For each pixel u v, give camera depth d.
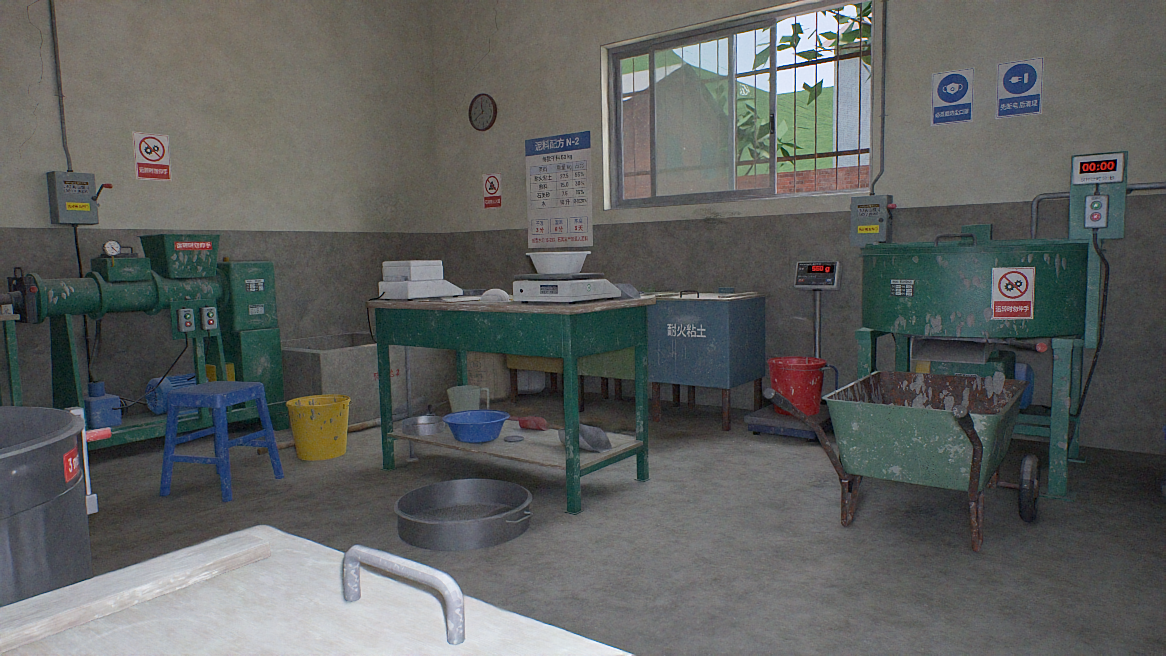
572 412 2.845
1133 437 3.557
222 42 4.709
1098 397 3.625
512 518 2.640
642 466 3.280
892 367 4.182
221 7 4.695
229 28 4.741
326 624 0.523
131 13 4.285
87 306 3.733
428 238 6.128
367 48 5.578
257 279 4.366
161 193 4.455
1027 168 3.710
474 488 3.019
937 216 3.973
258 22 4.893
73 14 4.056
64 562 1.013
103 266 3.800
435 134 6.142
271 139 4.998
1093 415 3.644
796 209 4.421
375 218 5.699
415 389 4.952
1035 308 2.897
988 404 2.938
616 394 5.110
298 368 4.505
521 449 3.167
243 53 4.821
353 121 5.506
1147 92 3.405
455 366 5.233
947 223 3.947
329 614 0.537
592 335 2.927
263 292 4.399
